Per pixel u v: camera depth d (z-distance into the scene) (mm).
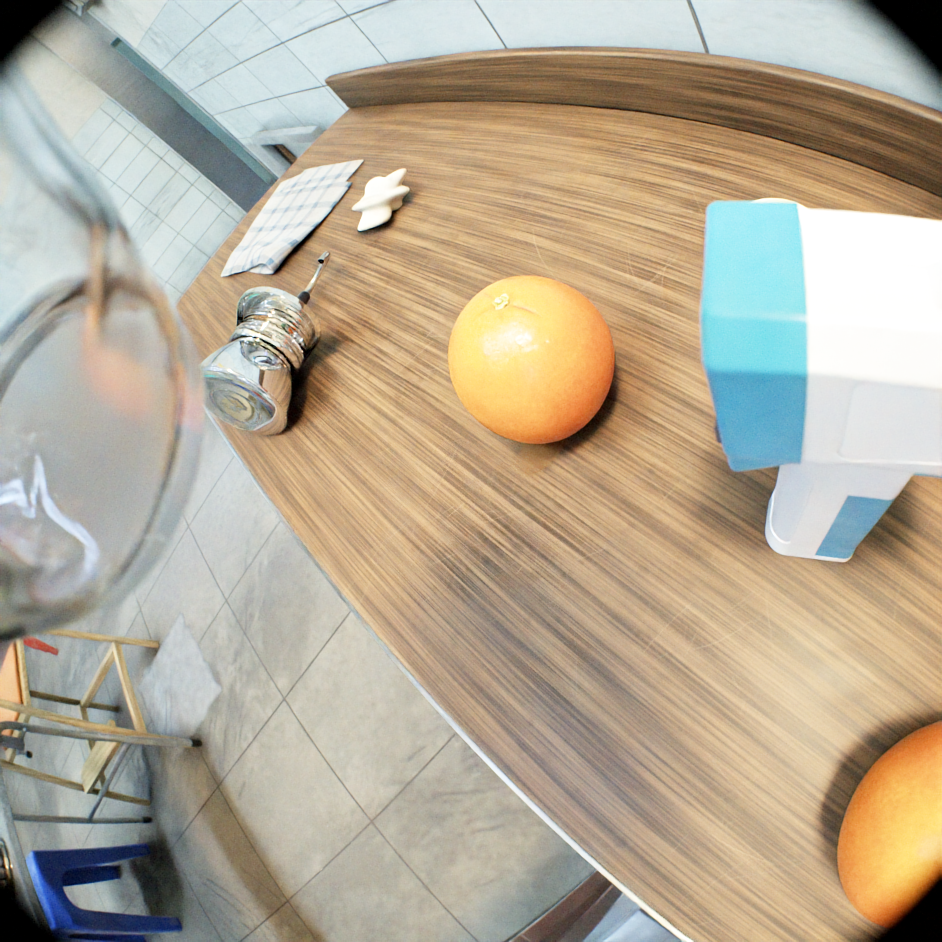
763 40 221
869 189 234
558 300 228
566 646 239
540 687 237
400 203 440
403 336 372
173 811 1328
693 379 256
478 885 869
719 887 160
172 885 1219
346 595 312
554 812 209
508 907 822
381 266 421
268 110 843
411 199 444
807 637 187
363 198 447
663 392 262
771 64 230
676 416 254
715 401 102
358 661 1212
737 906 152
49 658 2125
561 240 336
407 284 394
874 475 117
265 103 816
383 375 367
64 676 1972
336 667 1236
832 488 133
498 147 416
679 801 186
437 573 287
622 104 355
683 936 156
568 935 300
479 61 404
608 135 357
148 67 1478
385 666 1173
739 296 86
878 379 75
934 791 92
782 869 151
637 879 179
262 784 1208
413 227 423
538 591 256
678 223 295
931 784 94
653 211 308
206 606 1561
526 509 276
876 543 184
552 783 216
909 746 116
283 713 1261
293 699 1262
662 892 171
